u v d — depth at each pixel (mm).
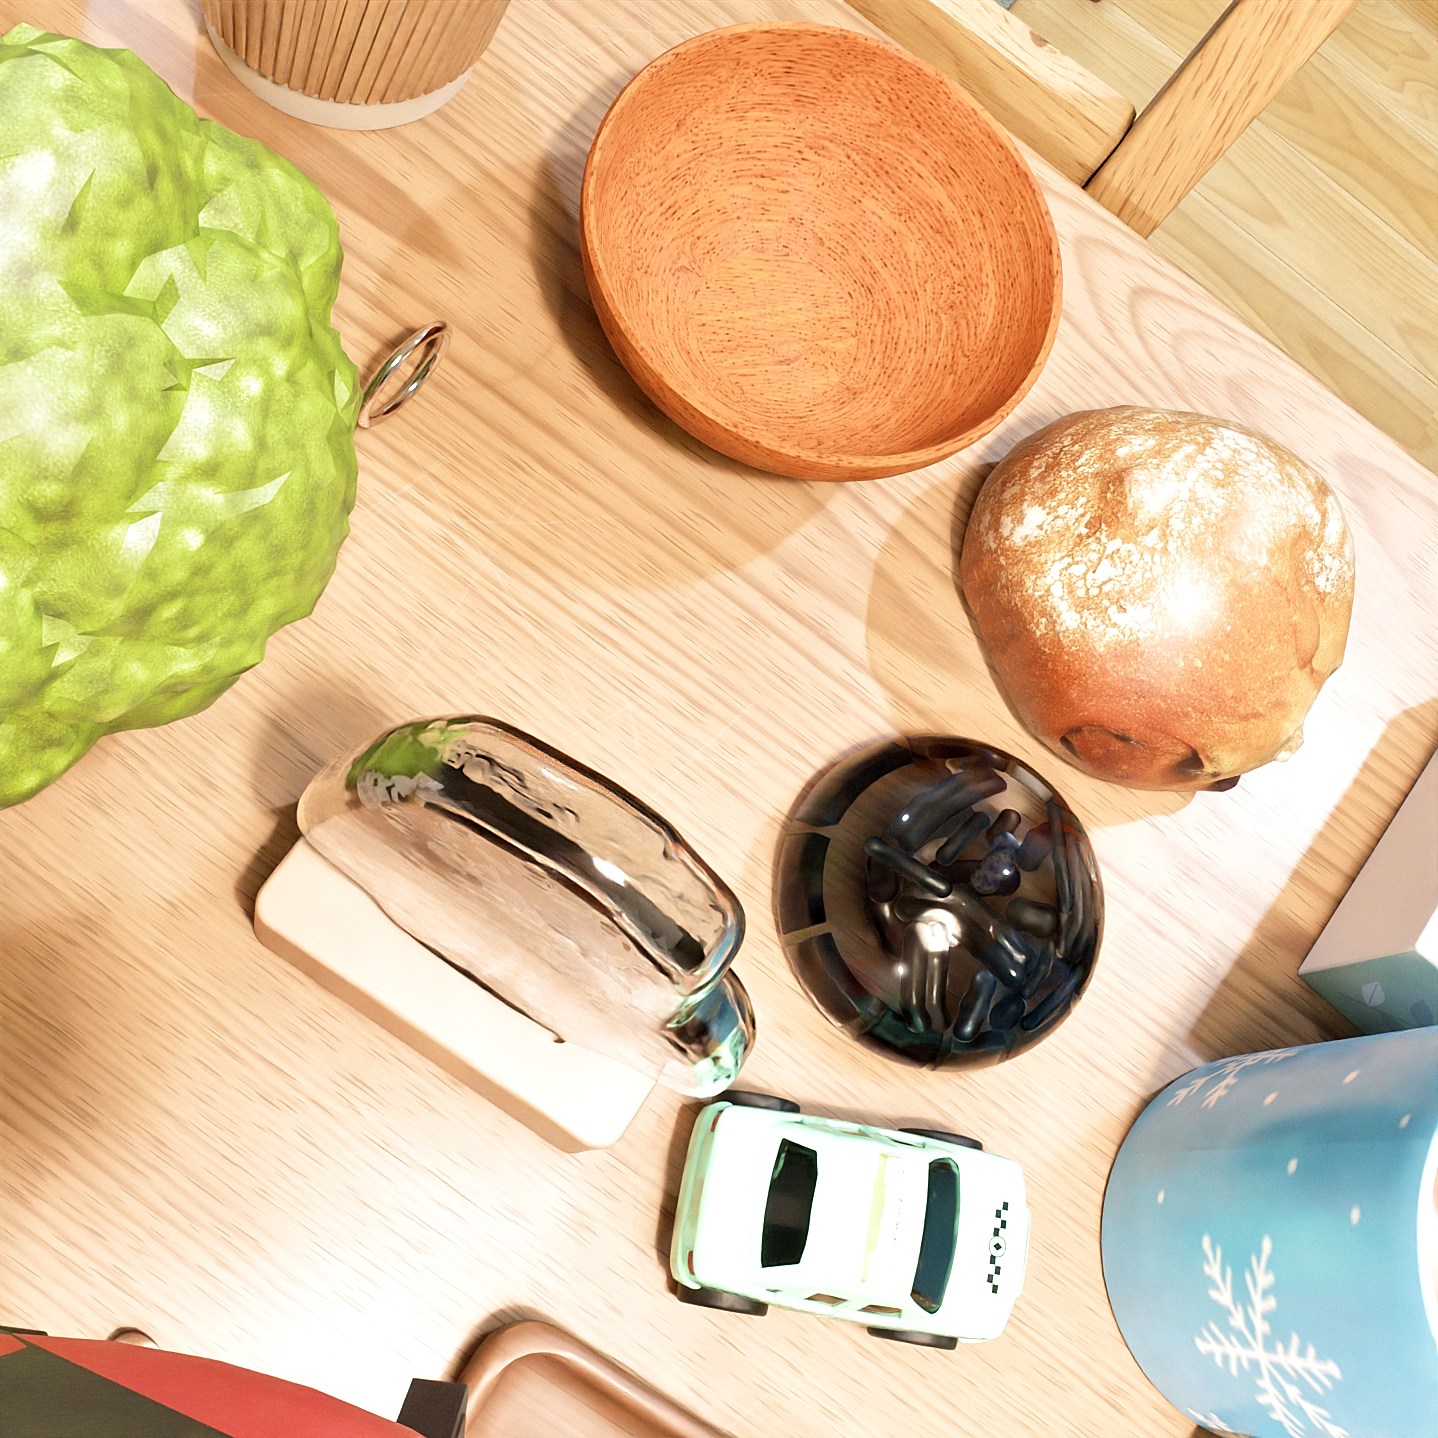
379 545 407
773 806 417
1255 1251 347
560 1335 355
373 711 396
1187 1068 429
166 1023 366
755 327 442
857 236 451
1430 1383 300
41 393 259
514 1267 373
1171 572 397
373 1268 365
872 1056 408
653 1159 387
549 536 420
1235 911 445
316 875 351
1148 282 491
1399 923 415
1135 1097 423
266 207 304
